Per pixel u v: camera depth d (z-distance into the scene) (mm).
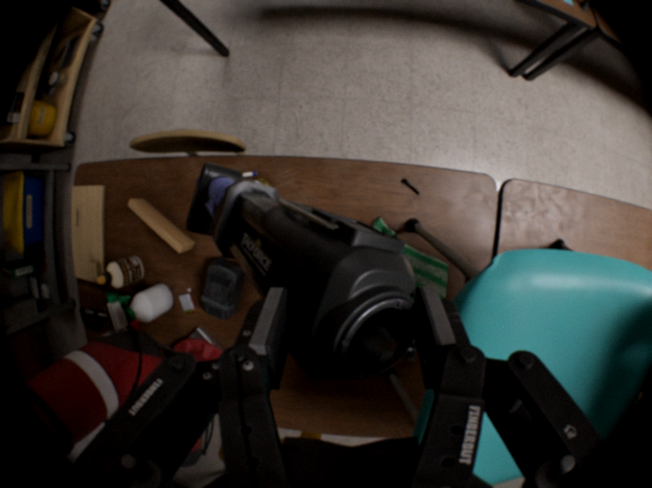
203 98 1437
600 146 1261
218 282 684
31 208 1275
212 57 1407
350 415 763
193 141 712
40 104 1174
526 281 282
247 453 52
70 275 1659
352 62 1356
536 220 663
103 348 348
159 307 698
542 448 54
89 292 805
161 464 61
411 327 115
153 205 744
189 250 748
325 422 773
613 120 1222
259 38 1376
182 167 725
